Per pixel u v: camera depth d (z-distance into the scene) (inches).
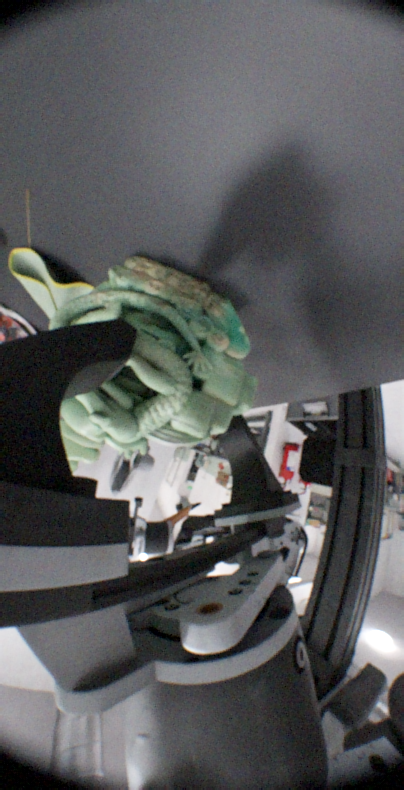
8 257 5.14
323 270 3.18
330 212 2.23
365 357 4.72
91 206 3.12
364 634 53.38
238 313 5.13
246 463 4.43
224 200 2.62
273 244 3.10
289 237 2.87
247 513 3.32
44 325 10.79
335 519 7.85
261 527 3.02
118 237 3.81
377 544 6.41
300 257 3.13
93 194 2.85
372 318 3.60
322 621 5.11
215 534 10.14
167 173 2.36
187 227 3.27
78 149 1.99
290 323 4.78
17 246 4.54
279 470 67.49
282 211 2.50
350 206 2.02
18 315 10.45
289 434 75.02
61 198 2.95
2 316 10.75
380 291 2.99
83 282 5.72
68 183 2.62
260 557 2.10
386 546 113.28
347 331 4.24
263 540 3.04
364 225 2.16
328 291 3.53
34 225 3.70
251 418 110.28
